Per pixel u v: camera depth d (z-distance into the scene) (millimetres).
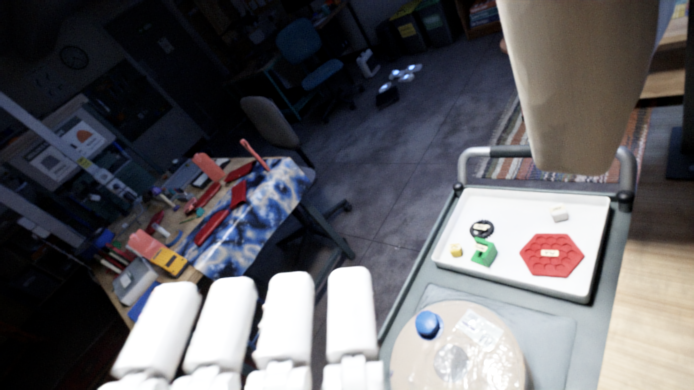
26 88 4106
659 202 446
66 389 2600
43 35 3374
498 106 2247
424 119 2612
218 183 1724
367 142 2827
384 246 1911
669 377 331
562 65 308
